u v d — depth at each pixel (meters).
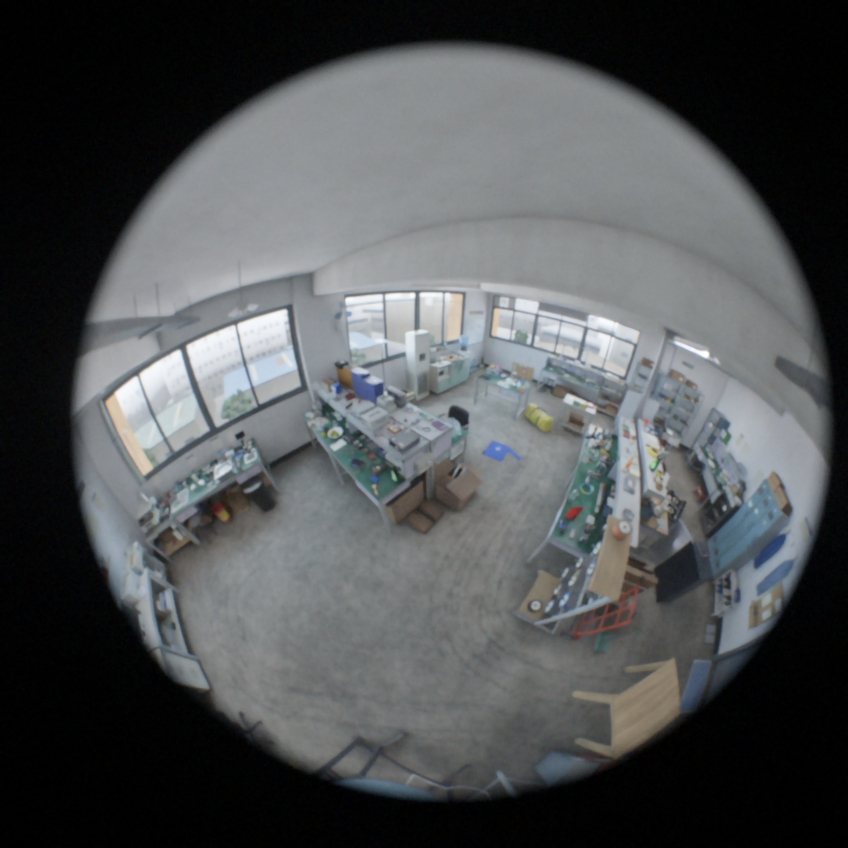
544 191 0.451
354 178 0.378
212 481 1.771
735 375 1.349
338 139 0.153
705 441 3.088
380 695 0.809
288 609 1.371
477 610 1.765
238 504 2.236
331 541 2.302
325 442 2.782
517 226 0.810
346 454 2.626
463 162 0.343
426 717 0.641
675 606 1.119
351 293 3.265
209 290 1.018
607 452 2.923
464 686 0.993
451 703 0.811
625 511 1.562
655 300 0.583
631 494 1.728
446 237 1.075
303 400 3.384
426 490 3.216
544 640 1.379
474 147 0.259
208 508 1.893
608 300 0.741
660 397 4.181
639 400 2.891
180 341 1.176
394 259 1.403
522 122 0.126
